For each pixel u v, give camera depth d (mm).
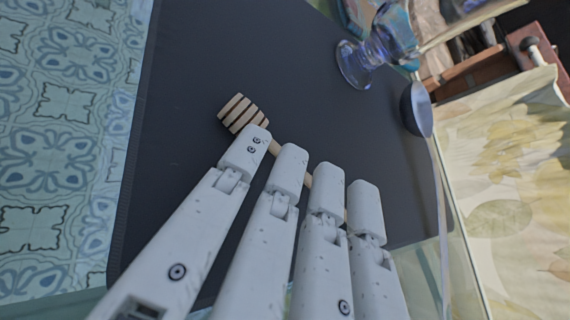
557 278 293
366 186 95
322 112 202
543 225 307
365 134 242
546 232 303
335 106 220
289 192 75
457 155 398
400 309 58
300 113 182
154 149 105
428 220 283
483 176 361
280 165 82
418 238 251
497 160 352
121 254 87
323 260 59
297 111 180
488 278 349
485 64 425
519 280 321
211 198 58
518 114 339
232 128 122
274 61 180
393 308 57
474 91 444
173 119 115
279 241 57
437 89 503
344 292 55
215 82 138
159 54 120
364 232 79
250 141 83
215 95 135
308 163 170
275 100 167
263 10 190
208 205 56
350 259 73
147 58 115
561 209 295
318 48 231
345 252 65
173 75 122
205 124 125
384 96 310
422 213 277
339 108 223
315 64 219
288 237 60
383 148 261
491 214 352
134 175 97
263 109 157
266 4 196
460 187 384
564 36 875
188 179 111
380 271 65
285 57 191
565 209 292
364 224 79
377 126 267
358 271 66
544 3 932
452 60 738
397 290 63
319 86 212
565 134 302
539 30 350
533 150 321
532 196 320
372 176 226
